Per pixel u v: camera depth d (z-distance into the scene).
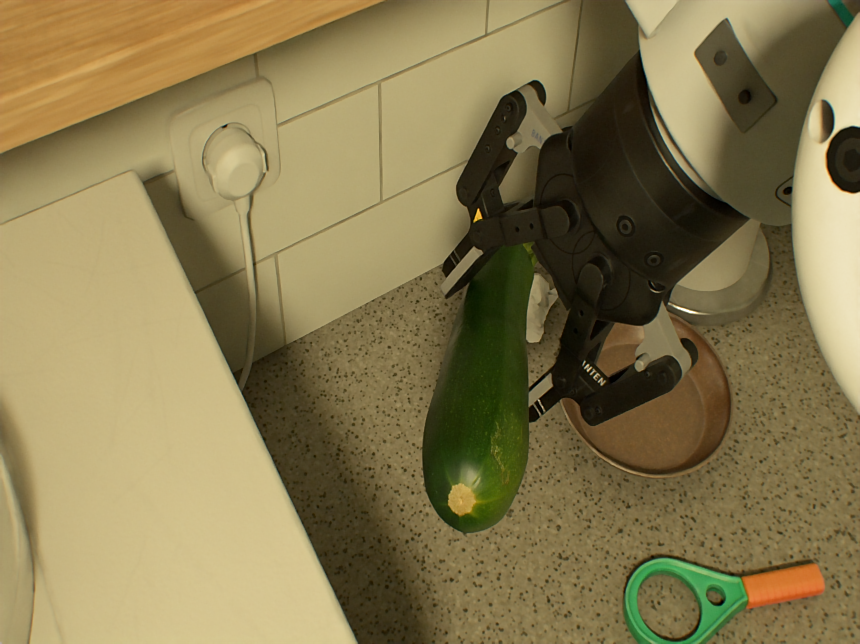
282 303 0.838
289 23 0.409
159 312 0.521
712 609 0.723
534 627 0.725
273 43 0.410
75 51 0.376
